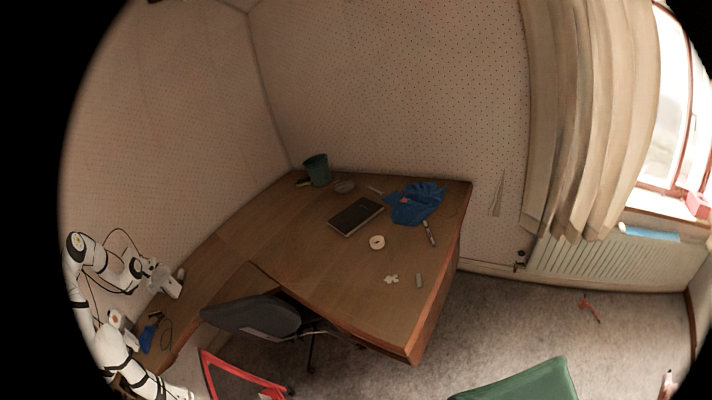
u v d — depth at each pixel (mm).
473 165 949
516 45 544
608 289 865
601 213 588
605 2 184
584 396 439
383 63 825
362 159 1237
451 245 700
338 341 1110
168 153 708
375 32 736
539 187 721
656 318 456
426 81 804
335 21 752
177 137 744
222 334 1046
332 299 591
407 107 920
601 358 559
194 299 606
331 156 1338
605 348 591
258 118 1258
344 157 1292
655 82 204
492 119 778
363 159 1233
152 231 647
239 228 1027
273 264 751
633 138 406
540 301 1043
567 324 847
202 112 859
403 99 903
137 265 377
